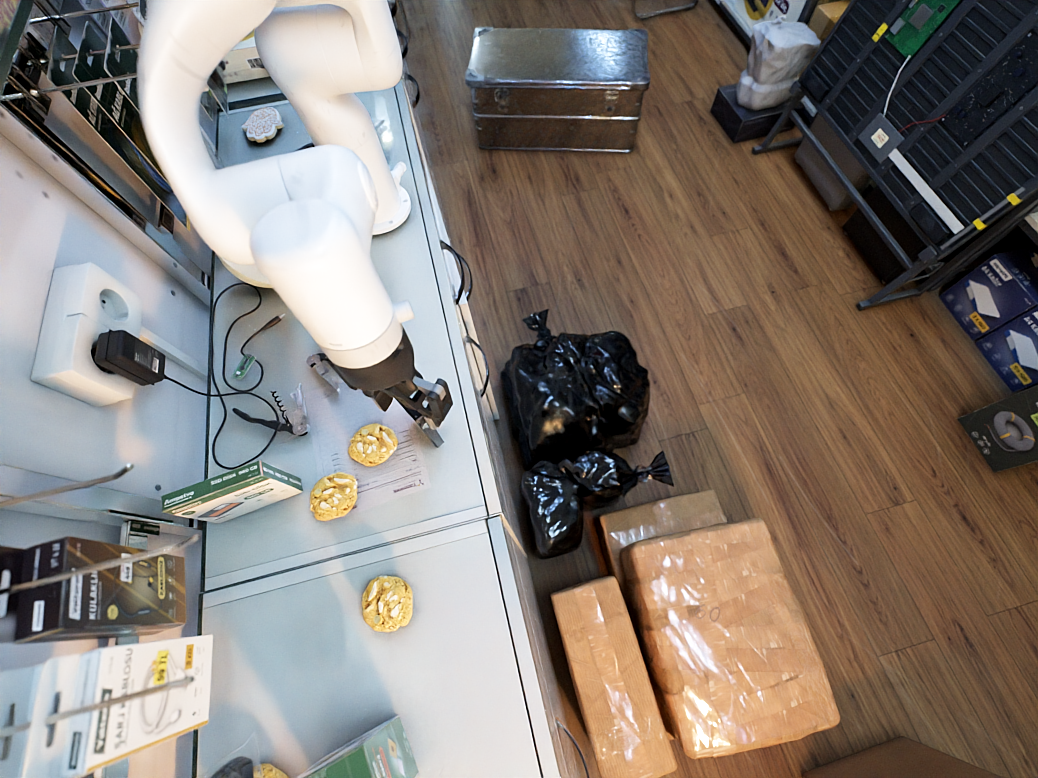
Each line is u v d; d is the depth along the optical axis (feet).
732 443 5.437
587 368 4.748
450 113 8.029
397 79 2.009
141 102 1.022
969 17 4.663
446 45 8.858
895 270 6.061
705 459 5.365
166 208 2.418
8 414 1.456
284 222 1.049
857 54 5.732
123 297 1.876
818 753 4.205
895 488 5.172
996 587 4.732
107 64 1.795
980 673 4.428
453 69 8.542
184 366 2.337
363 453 2.089
